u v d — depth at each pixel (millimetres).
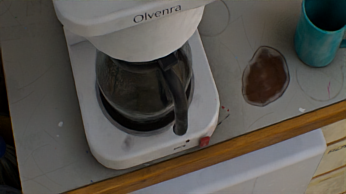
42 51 976
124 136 864
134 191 948
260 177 975
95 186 879
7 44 982
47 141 909
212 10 1006
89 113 879
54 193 874
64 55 972
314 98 936
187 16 664
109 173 887
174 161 894
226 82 949
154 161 895
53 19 1002
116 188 884
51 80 953
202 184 952
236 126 917
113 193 896
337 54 970
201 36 985
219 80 951
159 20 635
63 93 943
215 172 960
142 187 912
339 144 1144
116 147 856
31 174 887
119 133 866
